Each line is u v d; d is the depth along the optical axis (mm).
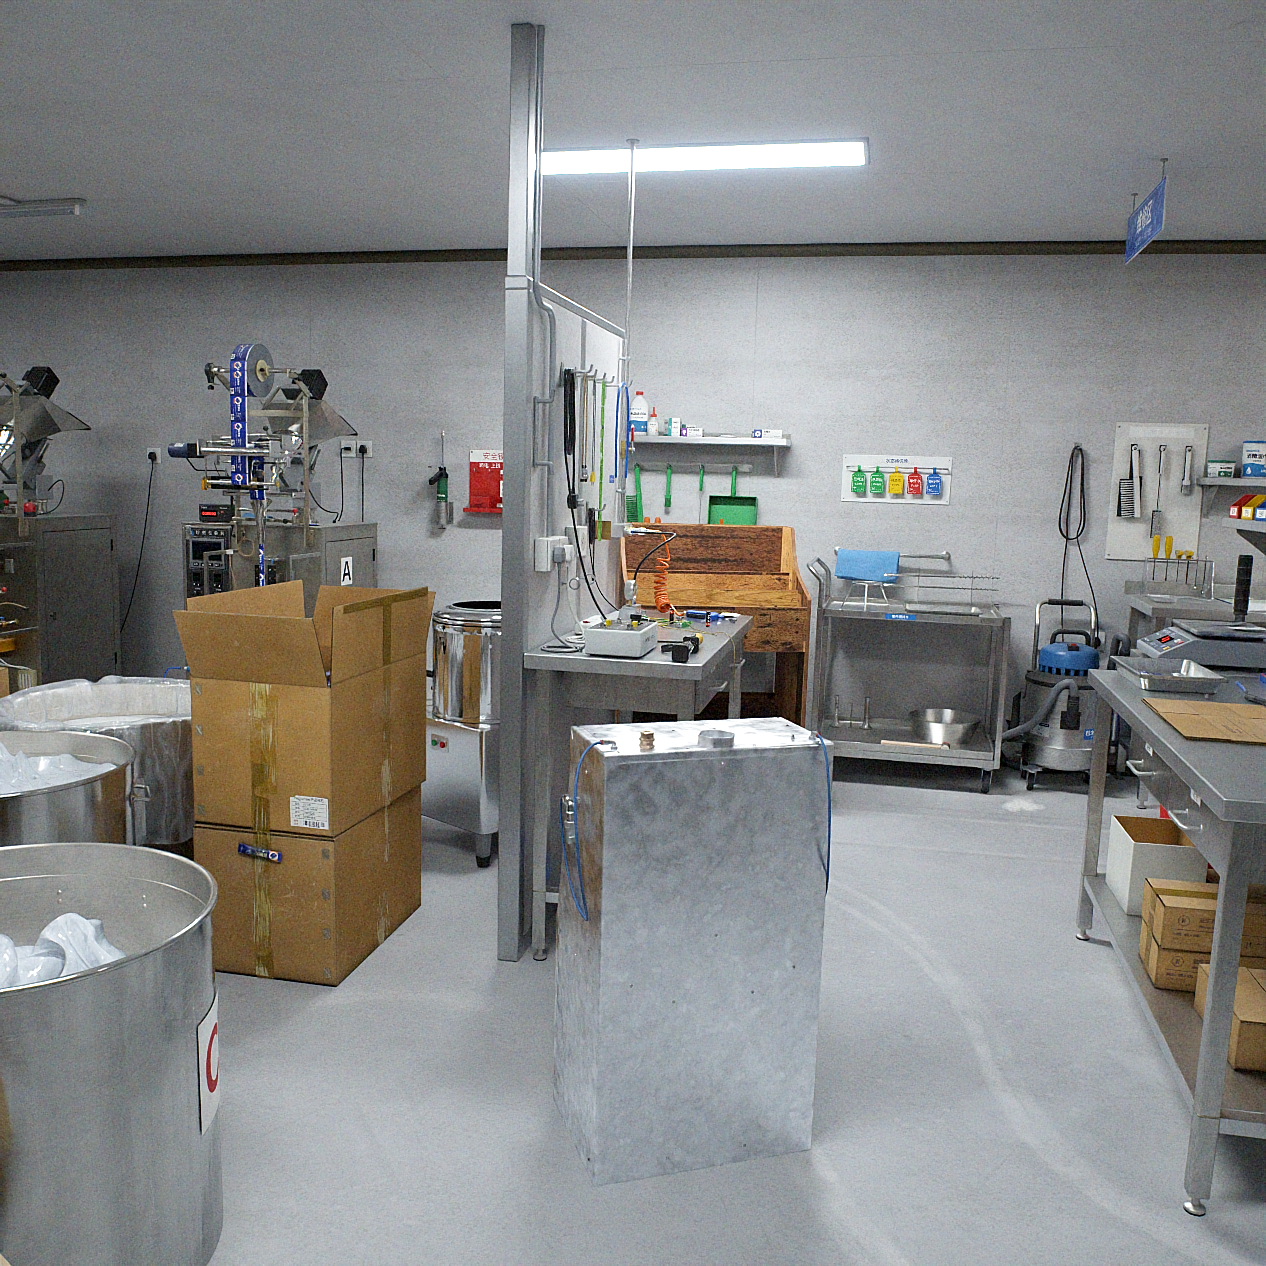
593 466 3437
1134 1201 2102
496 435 5747
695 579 4573
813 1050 2215
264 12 2706
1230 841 1963
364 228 5172
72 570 5646
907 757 4884
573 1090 2241
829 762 2132
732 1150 2192
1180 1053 2261
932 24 2670
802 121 3441
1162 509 5085
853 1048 2658
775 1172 2171
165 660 6354
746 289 5376
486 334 5689
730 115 3405
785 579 4614
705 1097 2156
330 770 2810
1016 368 5154
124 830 2693
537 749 3009
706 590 4436
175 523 6225
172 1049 1731
